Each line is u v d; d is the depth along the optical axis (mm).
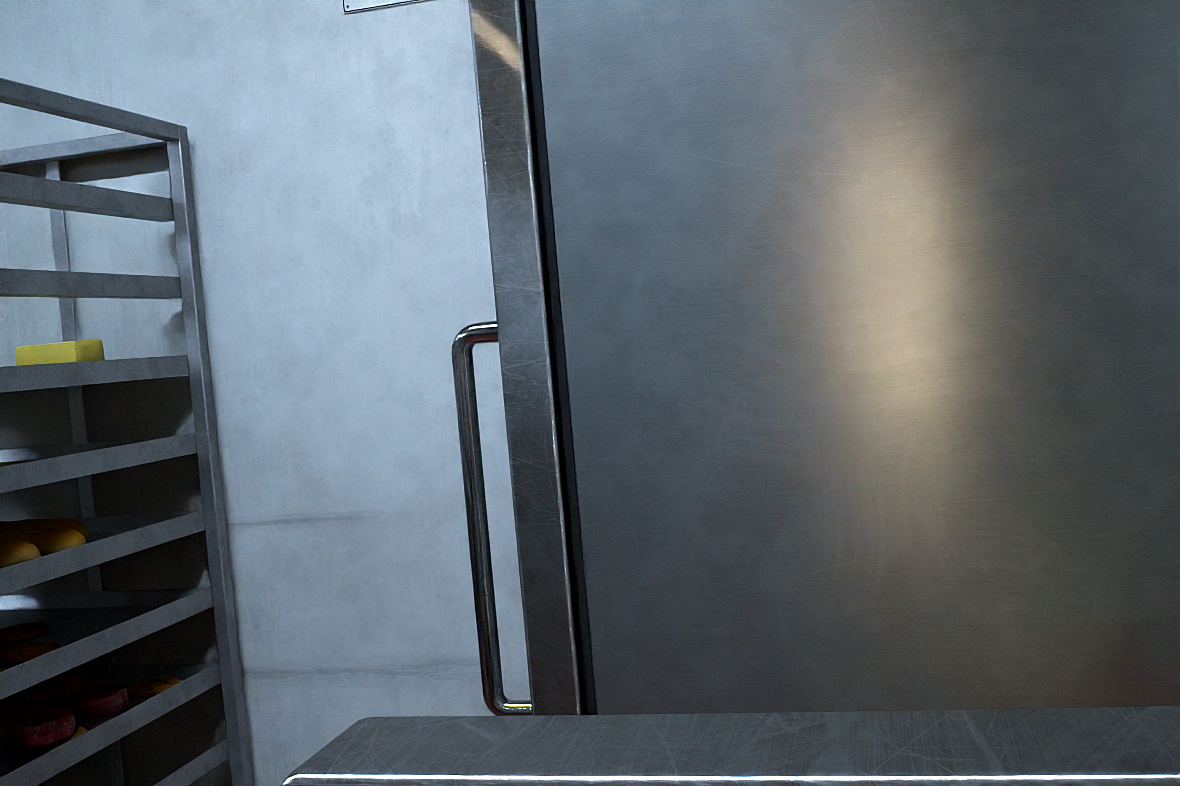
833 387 953
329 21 1907
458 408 1068
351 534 1953
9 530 1838
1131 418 903
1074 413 912
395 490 1930
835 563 961
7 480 1530
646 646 1001
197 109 1970
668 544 991
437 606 1926
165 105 1983
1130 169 892
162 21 1975
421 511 1922
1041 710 198
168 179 1990
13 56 2044
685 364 979
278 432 1972
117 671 2031
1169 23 879
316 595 1975
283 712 2002
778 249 956
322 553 1967
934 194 926
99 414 2048
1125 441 905
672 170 971
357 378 1934
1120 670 916
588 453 1002
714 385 974
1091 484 912
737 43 953
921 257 931
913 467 942
